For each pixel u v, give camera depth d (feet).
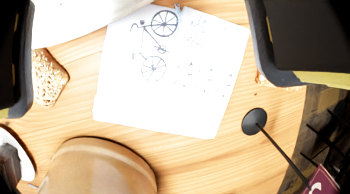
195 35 0.687
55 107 0.785
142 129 0.906
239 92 0.891
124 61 0.717
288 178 5.776
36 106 0.761
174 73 0.755
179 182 1.120
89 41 0.685
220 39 0.711
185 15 0.640
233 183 1.224
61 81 0.679
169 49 0.736
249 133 0.999
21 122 0.780
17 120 0.768
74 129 0.854
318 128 4.799
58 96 0.745
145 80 0.776
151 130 0.915
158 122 0.833
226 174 1.156
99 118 0.802
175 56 0.718
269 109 0.970
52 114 0.798
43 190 0.507
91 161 0.713
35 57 0.569
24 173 0.910
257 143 1.073
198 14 0.645
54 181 0.554
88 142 0.815
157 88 0.803
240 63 0.769
